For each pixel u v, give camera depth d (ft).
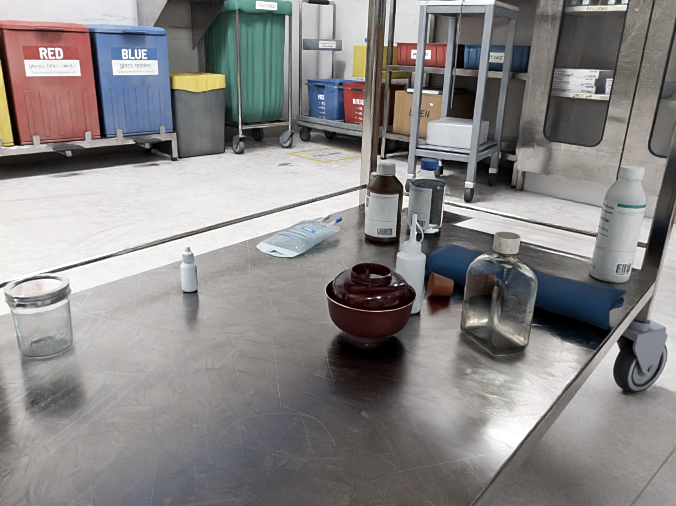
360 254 3.564
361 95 11.272
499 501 2.781
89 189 8.246
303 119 12.473
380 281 2.418
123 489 1.652
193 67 11.526
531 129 8.454
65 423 1.926
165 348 2.412
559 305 2.753
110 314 2.694
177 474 1.715
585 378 2.433
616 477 2.961
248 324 2.639
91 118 9.138
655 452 3.156
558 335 2.624
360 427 1.951
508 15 7.933
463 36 10.653
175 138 10.216
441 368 2.325
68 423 1.927
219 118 10.894
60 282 2.340
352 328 2.409
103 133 9.466
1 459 1.754
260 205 7.699
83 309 2.736
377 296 2.361
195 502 1.613
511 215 3.866
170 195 8.058
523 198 8.476
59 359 2.306
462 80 10.869
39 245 5.987
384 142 10.926
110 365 2.275
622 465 3.049
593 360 2.471
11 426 1.903
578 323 2.746
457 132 8.186
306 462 1.780
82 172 9.267
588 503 2.785
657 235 3.275
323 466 1.766
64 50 8.594
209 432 1.903
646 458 3.107
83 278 5.202
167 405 2.037
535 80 8.249
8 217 6.873
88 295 2.885
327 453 1.822
